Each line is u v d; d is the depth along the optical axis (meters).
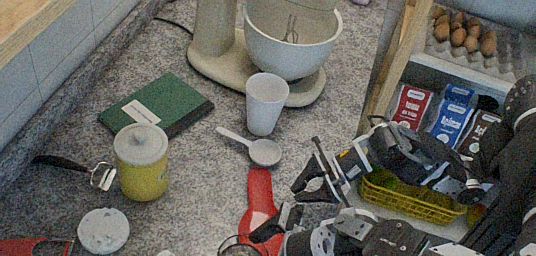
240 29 1.267
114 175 0.938
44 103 0.944
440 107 1.559
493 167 0.808
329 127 1.122
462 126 1.557
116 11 1.116
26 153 0.899
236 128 1.074
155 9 1.284
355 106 1.185
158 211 0.900
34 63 0.868
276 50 1.015
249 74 1.147
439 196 1.994
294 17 1.094
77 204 0.880
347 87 1.229
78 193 0.896
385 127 0.881
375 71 1.876
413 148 0.894
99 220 0.848
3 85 0.800
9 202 0.857
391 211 1.909
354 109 1.177
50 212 0.859
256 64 1.093
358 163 0.872
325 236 0.664
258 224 0.910
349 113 1.165
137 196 0.894
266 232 0.758
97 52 1.066
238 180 0.979
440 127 1.577
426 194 1.937
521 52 1.454
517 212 0.700
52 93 0.961
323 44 1.022
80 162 0.944
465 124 1.557
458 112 1.552
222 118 1.087
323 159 0.915
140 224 0.875
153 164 0.839
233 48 1.204
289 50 1.009
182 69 1.176
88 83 1.057
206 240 0.876
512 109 0.816
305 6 0.983
